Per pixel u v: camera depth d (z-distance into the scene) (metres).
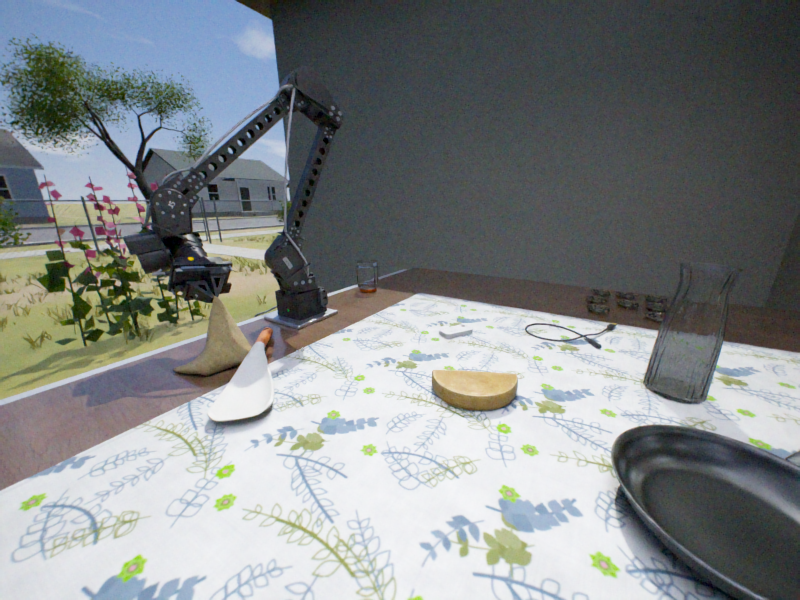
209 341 0.584
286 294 0.815
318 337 0.738
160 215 0.595
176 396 0.515
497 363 0.614
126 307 2.941
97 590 0.257
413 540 0.294
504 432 0.431
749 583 0.255
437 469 0.372
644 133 1.929
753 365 0.603
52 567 0.273
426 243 2.889
